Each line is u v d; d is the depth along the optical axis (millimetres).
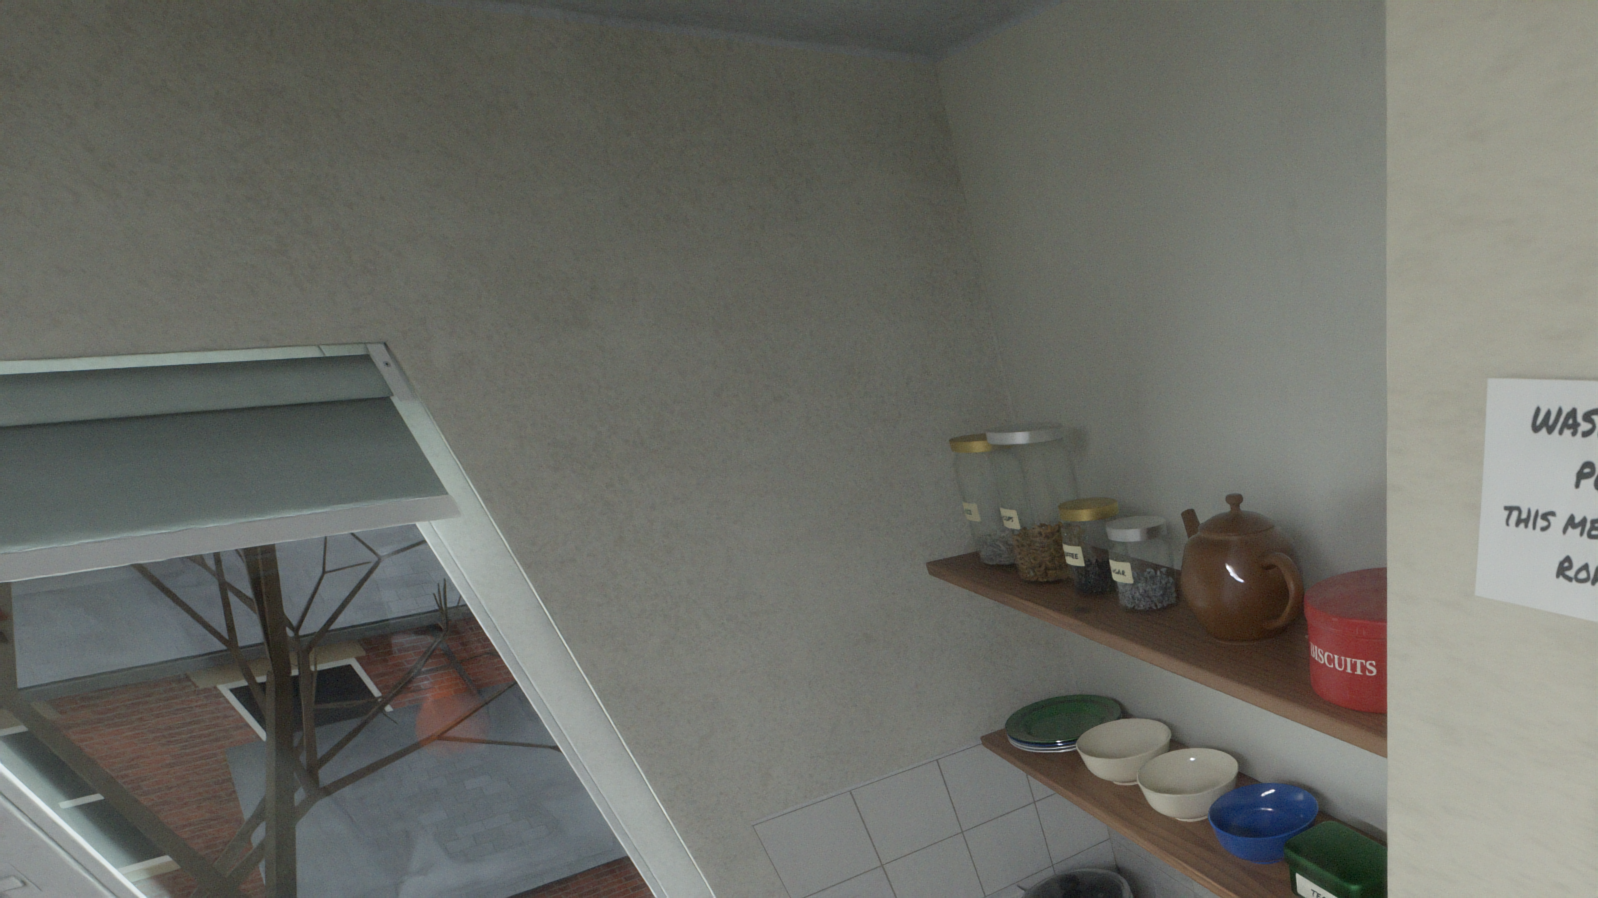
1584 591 425
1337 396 888
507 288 942
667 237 1015
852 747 1392
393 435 956
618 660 1136
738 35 990
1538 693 478
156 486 861
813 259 1117
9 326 750
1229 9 783
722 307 1073
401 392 922
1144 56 874
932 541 1355
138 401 815
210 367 839
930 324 1238
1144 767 1231
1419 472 470
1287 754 1236
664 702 1190
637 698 1167
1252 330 931
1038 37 969
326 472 933
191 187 785
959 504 1362
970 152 1151
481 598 1099
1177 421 1088
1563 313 378
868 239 1149
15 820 915
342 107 825
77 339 775
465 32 858
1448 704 530
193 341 817
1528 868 543
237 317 829
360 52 820
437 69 854
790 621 1260
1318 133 773
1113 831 1815
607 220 975
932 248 1204
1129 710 1529
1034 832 1697
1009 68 1025
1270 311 902
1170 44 845
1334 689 786
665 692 1186
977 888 1655
